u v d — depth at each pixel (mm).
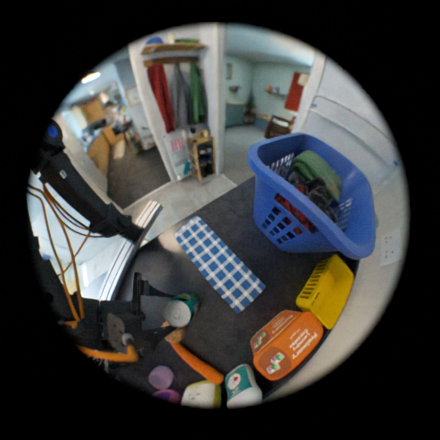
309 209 140
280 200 274
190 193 1686
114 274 269
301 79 910
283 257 335
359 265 223
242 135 2935
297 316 174
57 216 80
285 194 165
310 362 100
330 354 81
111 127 2912
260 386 98
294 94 1890
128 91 1264
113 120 3016
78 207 141
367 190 185
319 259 320
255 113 3383
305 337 137
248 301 263
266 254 344
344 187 315
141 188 1784
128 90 1246
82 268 983
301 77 885
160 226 1394
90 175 1246
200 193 1683
